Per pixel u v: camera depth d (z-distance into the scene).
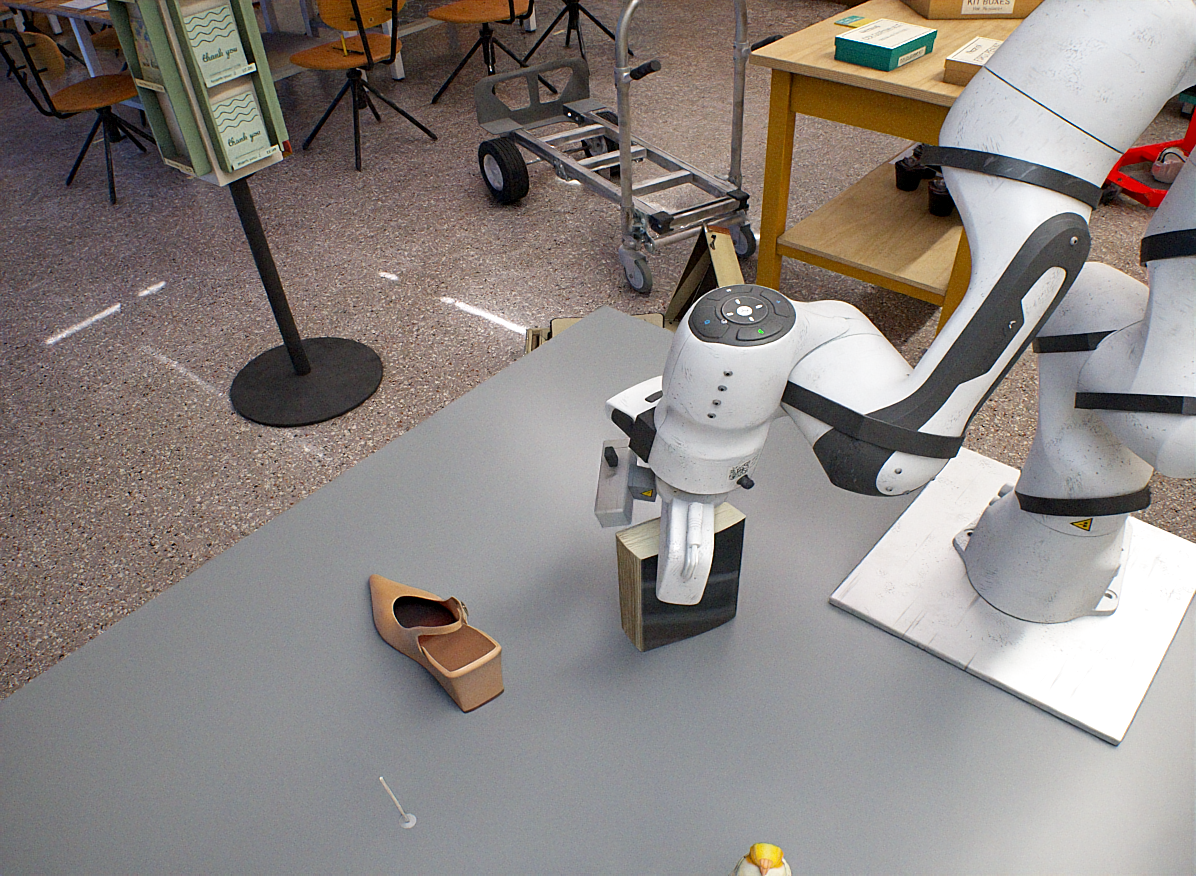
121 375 2.630
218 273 3.055
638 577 0.852
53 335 2.821
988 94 0.552
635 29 4.905
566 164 2.969
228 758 0.865
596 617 0.983
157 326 2.823
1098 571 0.886
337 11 3.178
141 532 2.134
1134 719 0.846
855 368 0.651
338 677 0.936
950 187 0.591
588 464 1.167
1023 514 0.881
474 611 0.996
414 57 4.712
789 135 2.281
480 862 0.778
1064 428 0.811
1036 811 0.783
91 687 0.931
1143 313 0.722
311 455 2.320
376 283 2.946
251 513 2.169
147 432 2.421
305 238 3.209
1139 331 0.691
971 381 0.600
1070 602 0.914
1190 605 0.945
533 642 0.962
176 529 2.137
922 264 2.359
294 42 4.255
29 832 0.800
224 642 0.974
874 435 0.616
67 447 2.389
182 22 1.686
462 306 2.815
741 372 0.629
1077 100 0.518
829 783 0.821
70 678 0.940
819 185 3.344
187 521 2.157
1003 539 0.923
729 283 2.069
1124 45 0.496
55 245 3.305
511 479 1.153
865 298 2.755
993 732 0.849
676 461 0.715
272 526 1.107
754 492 1.116
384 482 1.158
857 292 2.782
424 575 1.039
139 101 3.763
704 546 0.732
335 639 0.974
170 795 0.833
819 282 2.833
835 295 2.774
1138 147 3.379
